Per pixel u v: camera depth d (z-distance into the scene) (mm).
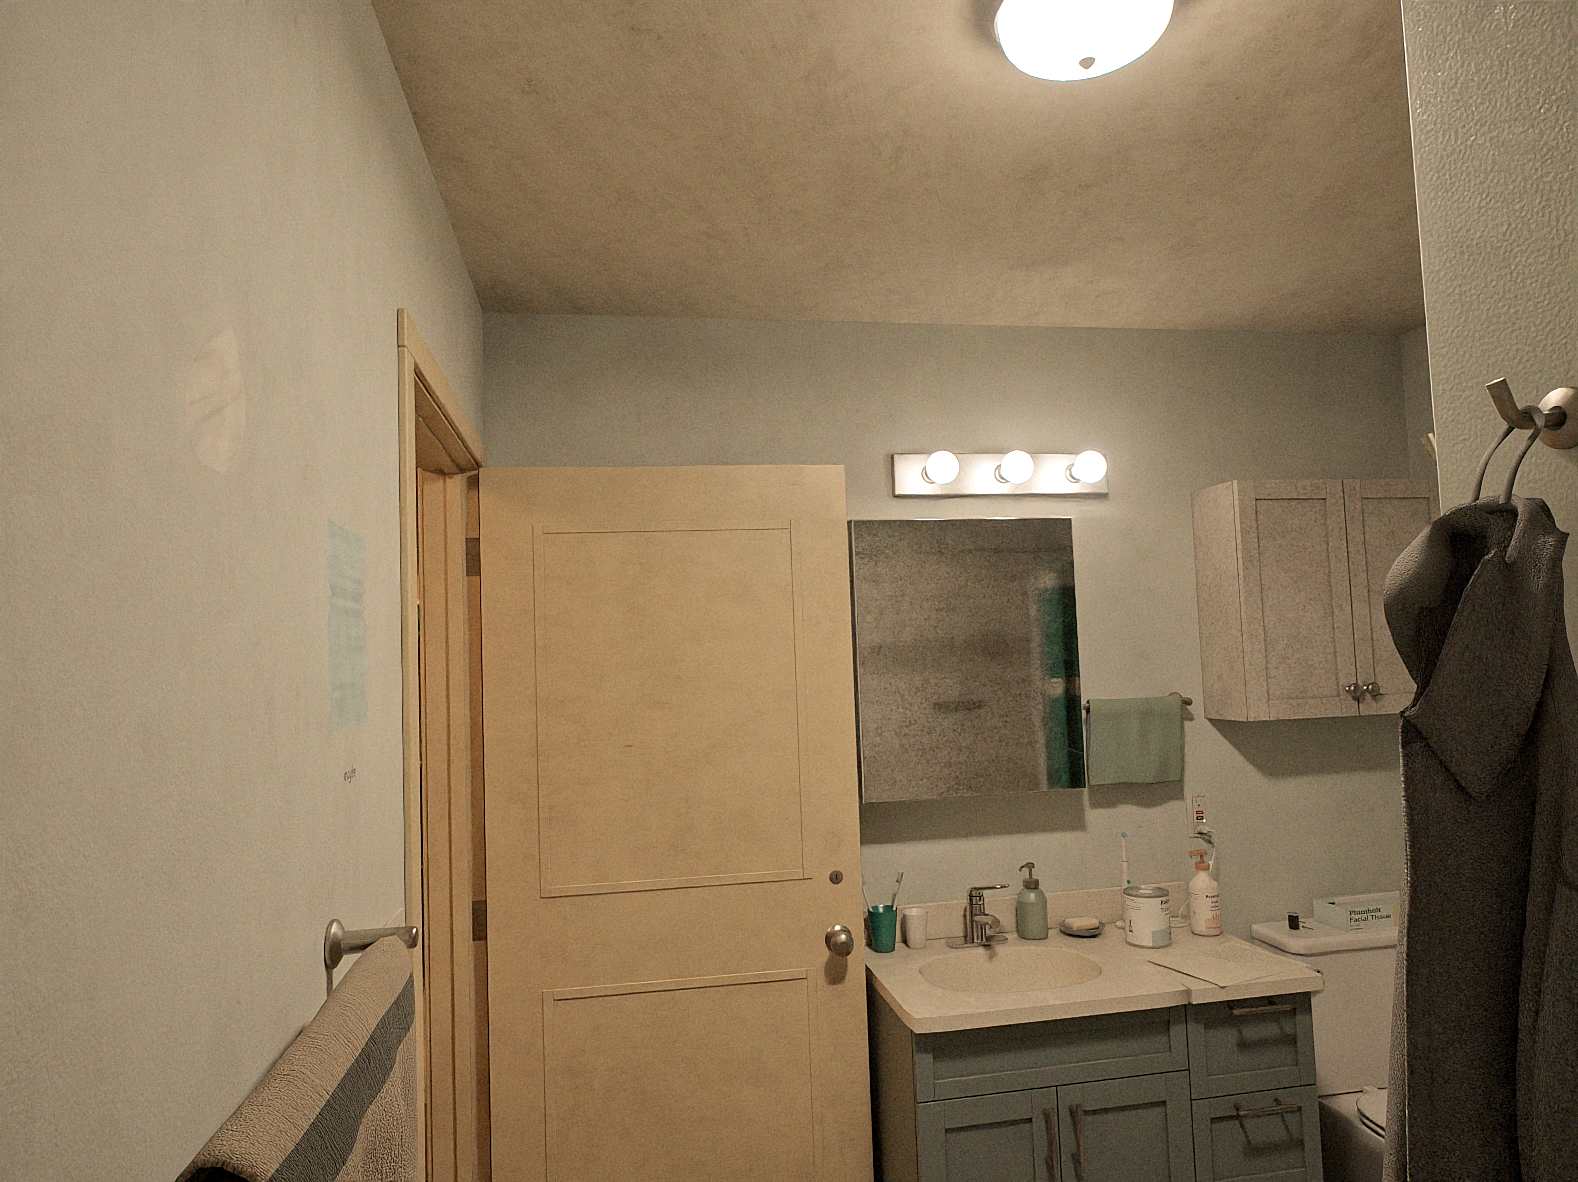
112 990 578
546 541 2296
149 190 653
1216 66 1545
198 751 707
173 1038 656
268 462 871
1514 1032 671
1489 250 788
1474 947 676
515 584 2279
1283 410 2888
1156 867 2722
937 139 1735
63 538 538
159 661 650
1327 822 2825
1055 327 2776
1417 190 856
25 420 506
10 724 486
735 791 2321
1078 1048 2124
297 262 970
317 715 998
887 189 1915
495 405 2486
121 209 614
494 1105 2198
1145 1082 2137
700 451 2572
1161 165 1860
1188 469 2820
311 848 967
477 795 2276
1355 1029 2574
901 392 2681
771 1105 2286
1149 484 2795
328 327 1075
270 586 868
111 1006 577
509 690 2261
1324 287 2545
